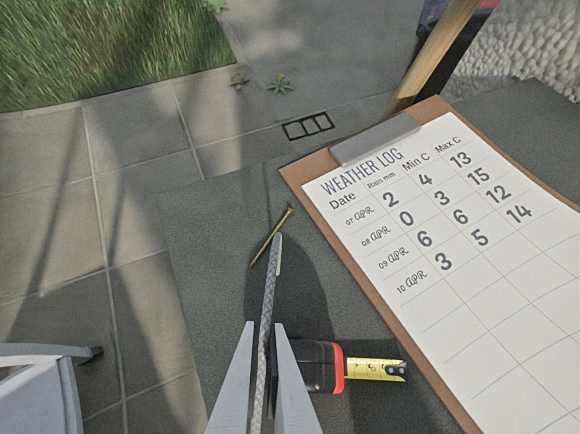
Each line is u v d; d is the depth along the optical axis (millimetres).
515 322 270
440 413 244
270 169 347
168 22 1871
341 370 210
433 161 347
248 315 274
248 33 1924
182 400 1031
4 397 857
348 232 306
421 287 282
